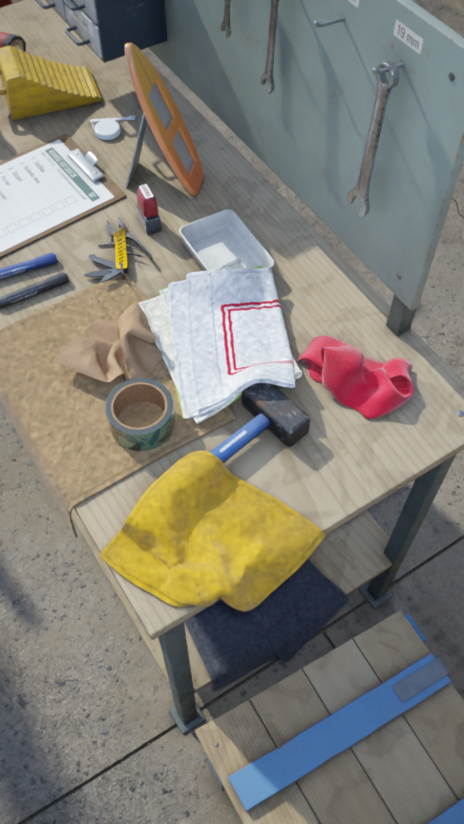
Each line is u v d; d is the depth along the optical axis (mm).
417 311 2360
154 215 1384
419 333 2314
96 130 1553
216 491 1126
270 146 1325
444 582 1897
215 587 1016
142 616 1033
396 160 1050
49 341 1275
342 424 1198
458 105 902
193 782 1649
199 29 1345
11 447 2094
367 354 1270
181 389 1210
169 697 1746
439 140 958
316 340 1271
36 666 1780
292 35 1119
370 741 1308
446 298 2389
